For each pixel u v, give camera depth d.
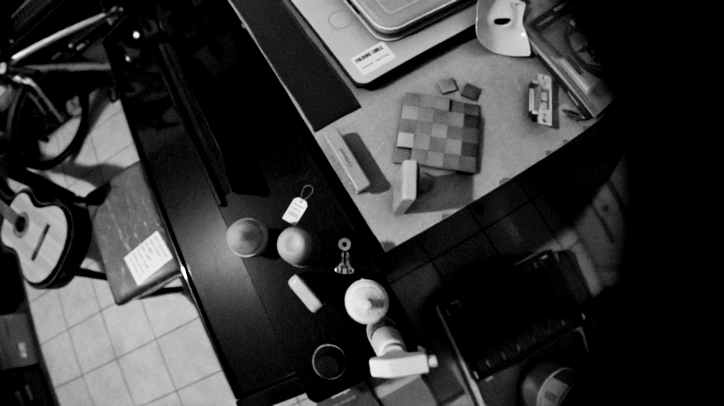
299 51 0.738
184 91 0.799
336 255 0.627
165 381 1.556
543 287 1.087
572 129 0.573
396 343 0.409
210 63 0.803
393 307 0.583
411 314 1.408
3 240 1.274
